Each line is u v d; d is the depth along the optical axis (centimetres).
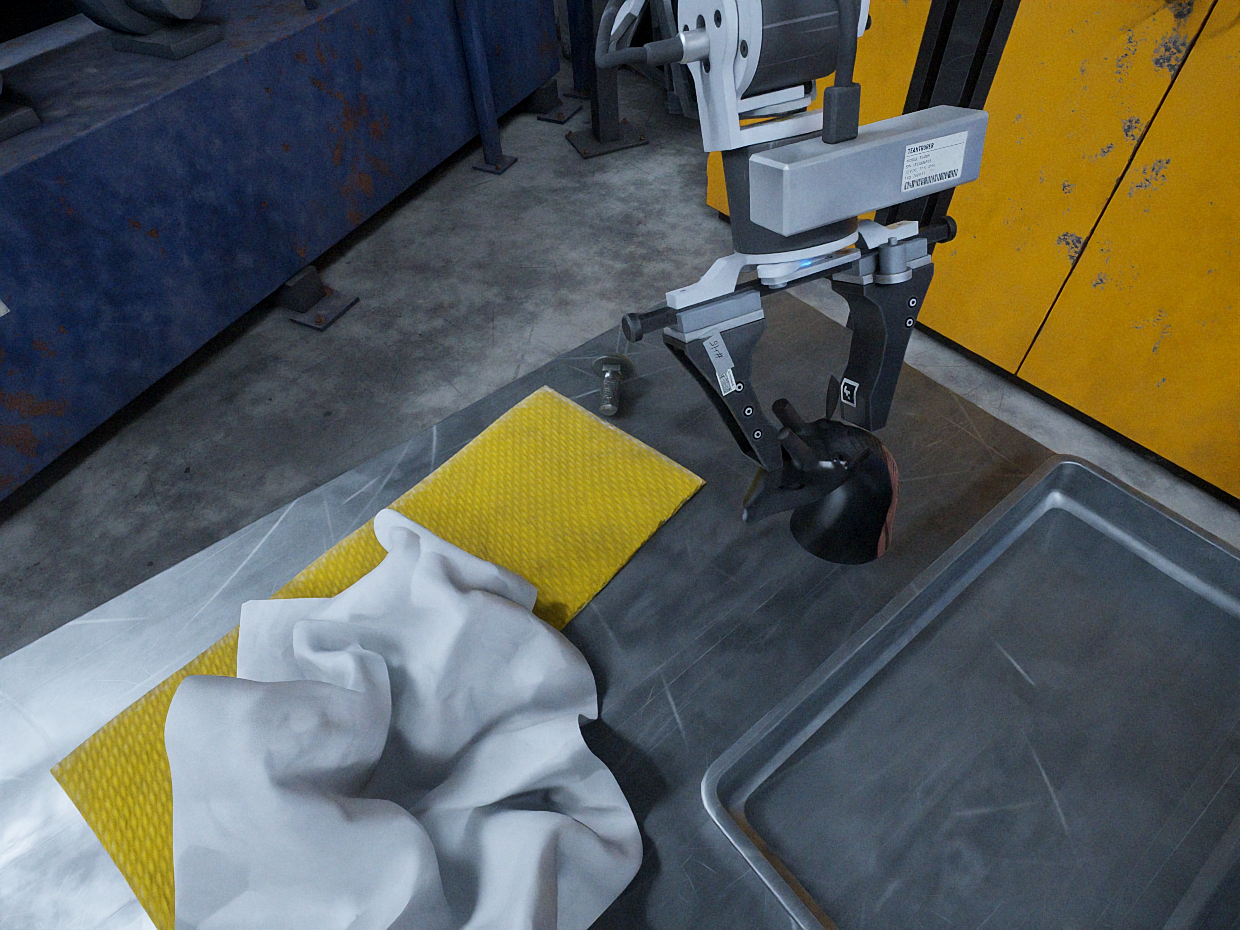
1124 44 114.9
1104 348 142.5
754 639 37.9
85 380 150.8
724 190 206.8
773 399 49.6
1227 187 113.8
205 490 157.9
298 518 44.5
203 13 179.3
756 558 41.2
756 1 25.2
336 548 42.6
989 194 145.1
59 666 38.6
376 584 31.9
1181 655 36.0
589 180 241.6
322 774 27.9
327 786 29.1
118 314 152.7
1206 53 107.6
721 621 38.6
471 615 32.4
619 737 34.8
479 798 30.1
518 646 34.6
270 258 183.1
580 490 44.7
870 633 34.6
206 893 27.8
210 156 159.9
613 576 40.7
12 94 149.6
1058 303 145.3
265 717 26.0
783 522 42.7
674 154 251.2
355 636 34.9
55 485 160.8
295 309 196.8
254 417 172.5
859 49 151.5
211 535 149.6
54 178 133.8
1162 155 118.5
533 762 29.9
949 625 37.6
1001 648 36.6
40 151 131.0
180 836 26.7
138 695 37.3
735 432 36.1
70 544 149.7
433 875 29.4
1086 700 34.7
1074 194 132.4
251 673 36.0
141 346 159.5
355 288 206.1
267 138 171.3
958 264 158.8
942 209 62.2
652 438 47.7
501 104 249.5
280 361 186.0
